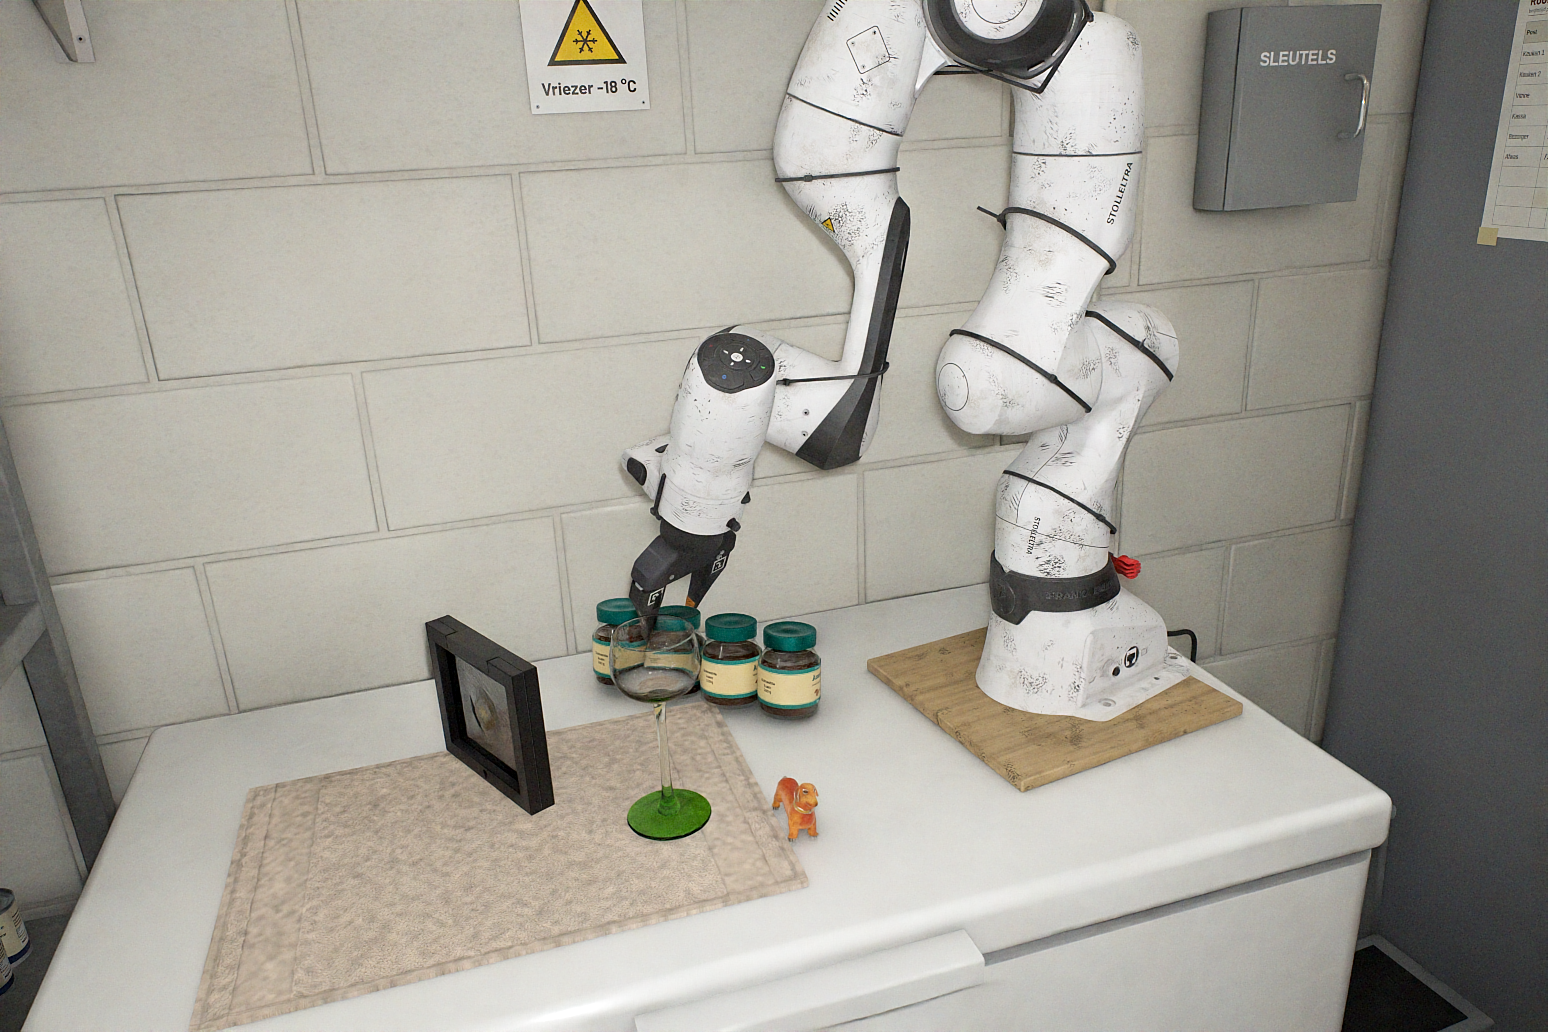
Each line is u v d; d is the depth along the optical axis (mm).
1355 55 1379
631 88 1207
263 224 1145
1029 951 887
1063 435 1059
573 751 1074
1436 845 1656
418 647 1338
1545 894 1491
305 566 1268
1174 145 1428
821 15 923
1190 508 1623
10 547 1119
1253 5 1400
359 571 1288
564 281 1253
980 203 1374
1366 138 1513
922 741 1070
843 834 937
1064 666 1067
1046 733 1049
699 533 1032
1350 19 1361
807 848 922
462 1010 769
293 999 780
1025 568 1057
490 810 987
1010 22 831
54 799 1268
